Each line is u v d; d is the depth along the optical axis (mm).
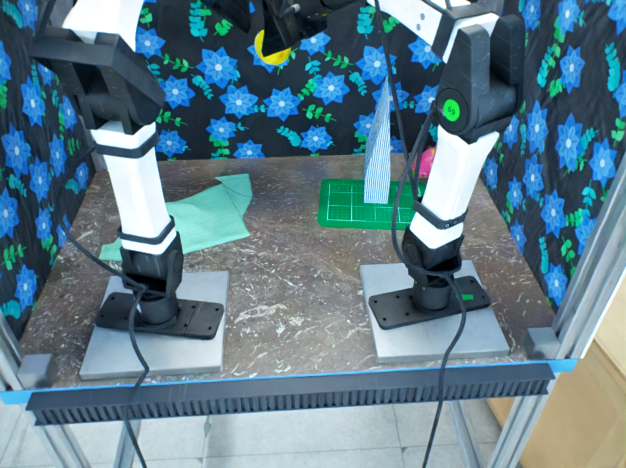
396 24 1126
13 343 770
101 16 589
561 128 873
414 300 891
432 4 620
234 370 825
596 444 1151
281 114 1237
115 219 1113
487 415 1609
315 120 1253
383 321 868
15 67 889
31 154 933
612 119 738
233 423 1581
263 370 826
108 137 673
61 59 575
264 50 915
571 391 1211
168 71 1153
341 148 1306
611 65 735
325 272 996
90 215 1123
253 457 1501
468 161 691
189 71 1157
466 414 1367
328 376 822
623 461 1077
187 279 953
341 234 1082
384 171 1109
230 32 1111
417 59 1178
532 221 989
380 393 815
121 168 698
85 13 593
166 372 812
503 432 1051
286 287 965
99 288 959
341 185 1212
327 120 1255
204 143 1269
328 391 801
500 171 1126
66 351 851
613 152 738
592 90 782
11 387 799
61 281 971
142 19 1082
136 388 775
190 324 860
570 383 1210
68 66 605
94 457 1497
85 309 920
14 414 1598
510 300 945
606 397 1098
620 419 1064
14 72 885
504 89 645
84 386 801
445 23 617
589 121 793
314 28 884
